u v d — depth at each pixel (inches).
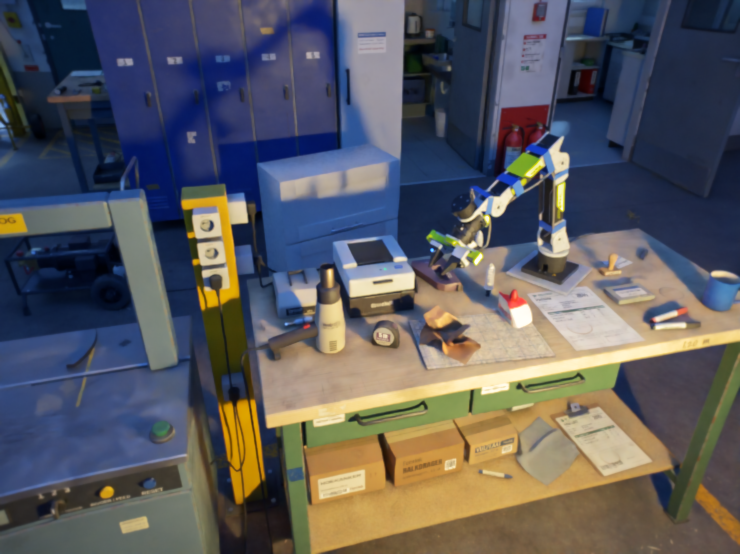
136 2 136.61
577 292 70.43
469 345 60.49
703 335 62.76
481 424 83.39
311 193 123.90
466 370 57.48
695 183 189.78
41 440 54.81
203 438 72.54
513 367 57.91
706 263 149.86
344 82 156.21
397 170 132.89
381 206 135.33
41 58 245.60
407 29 266.19
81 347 67.29
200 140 155.39
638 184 199.26
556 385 60.47
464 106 216.79
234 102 152.96
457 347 60.39
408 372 57.19
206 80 148.57
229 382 69.81
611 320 65.19
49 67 247.78
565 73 292.35
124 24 138.06
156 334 61.31
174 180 159.53
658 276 73.88
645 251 79.04
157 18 139.18
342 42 151.11
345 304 67.08
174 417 57.27
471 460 81.45
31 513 52.54
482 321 64.69
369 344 61.21
